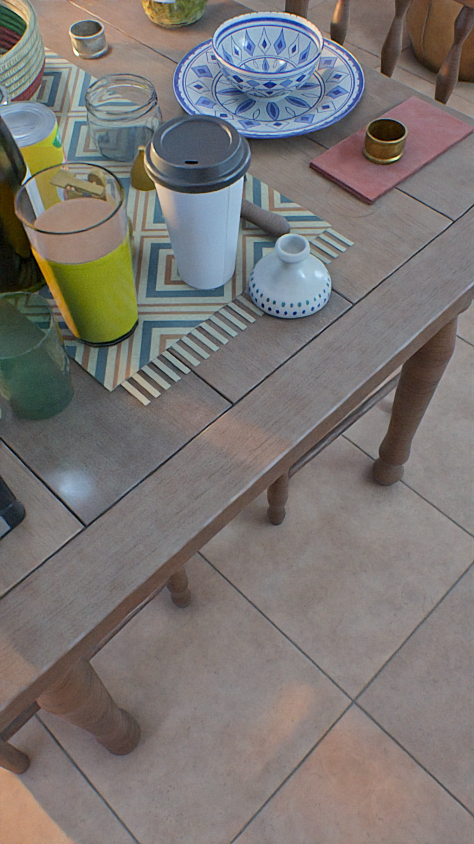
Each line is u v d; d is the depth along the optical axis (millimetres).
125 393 622
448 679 1197
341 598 1277
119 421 605
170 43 932
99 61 911
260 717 1168
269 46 863
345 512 1370
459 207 748
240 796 1105
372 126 778
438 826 1079
